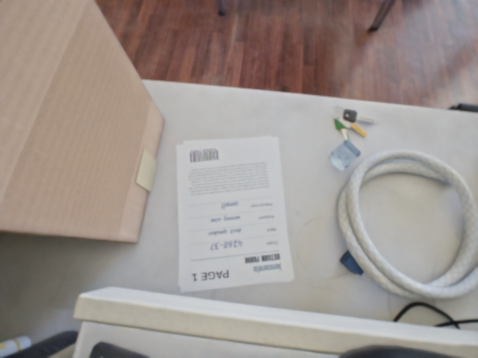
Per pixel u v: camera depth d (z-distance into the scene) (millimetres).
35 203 154
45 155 159
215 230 316
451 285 284
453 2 1363
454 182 314
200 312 183
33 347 228
